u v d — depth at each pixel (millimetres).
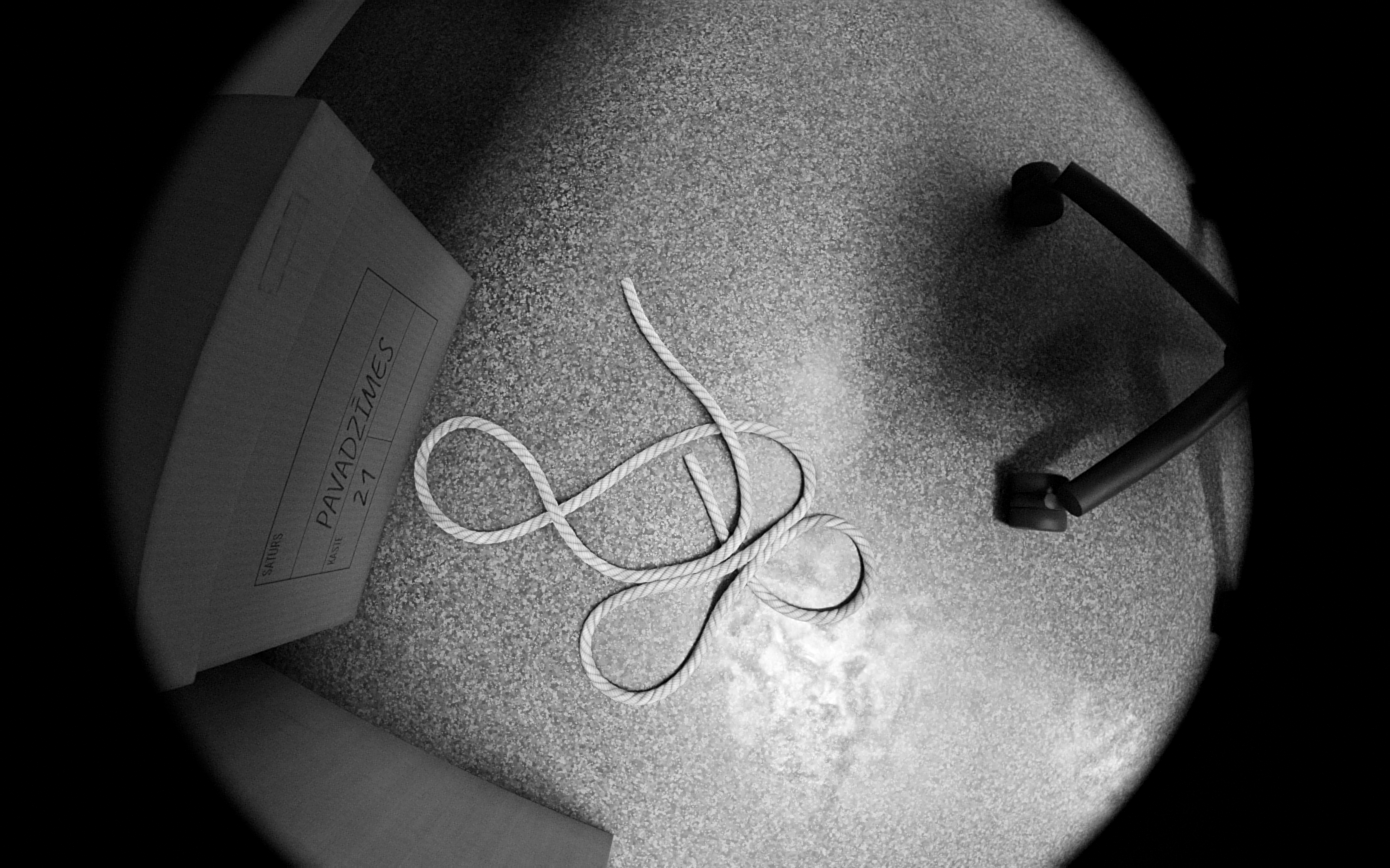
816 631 448
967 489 463
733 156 508
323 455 352
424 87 525
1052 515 410
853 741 435
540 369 481
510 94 521
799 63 523
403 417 444
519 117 517
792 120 513
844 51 525
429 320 438
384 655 448
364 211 317
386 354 393
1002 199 501
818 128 512
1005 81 521
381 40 536
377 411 404
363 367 370
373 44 536
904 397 474
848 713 438
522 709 441
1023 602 449
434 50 532
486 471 469
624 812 429
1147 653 439
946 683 440
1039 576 451
